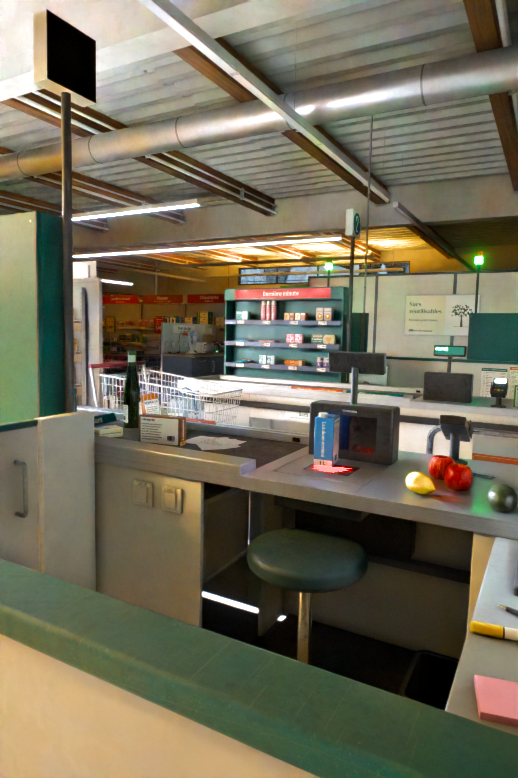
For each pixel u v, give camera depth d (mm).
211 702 312
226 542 2135
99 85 5549
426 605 1949
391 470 1688
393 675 1834
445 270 15492
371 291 7317
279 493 1531
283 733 289
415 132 6655
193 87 5570
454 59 4092
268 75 5456
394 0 4025
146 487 1772
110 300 13505
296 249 16124
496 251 14806
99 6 3551
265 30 4469
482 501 1390
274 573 1419
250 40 4629
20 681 414
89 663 359
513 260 14620
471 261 15136
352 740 279
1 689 427
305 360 4611
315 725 289
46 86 1695
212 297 12025
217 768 326
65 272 1789
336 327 4453
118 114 6503
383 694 315
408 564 1927
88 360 6696
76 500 1812
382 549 1928
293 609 2219
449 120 6413
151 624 385
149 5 2832
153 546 1793
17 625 394
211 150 7492
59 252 1816
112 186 9394
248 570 2313
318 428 1709
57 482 1736
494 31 3877
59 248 1815
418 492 1428
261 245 14091
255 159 7844
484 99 5677
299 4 3041
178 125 5314
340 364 1858
